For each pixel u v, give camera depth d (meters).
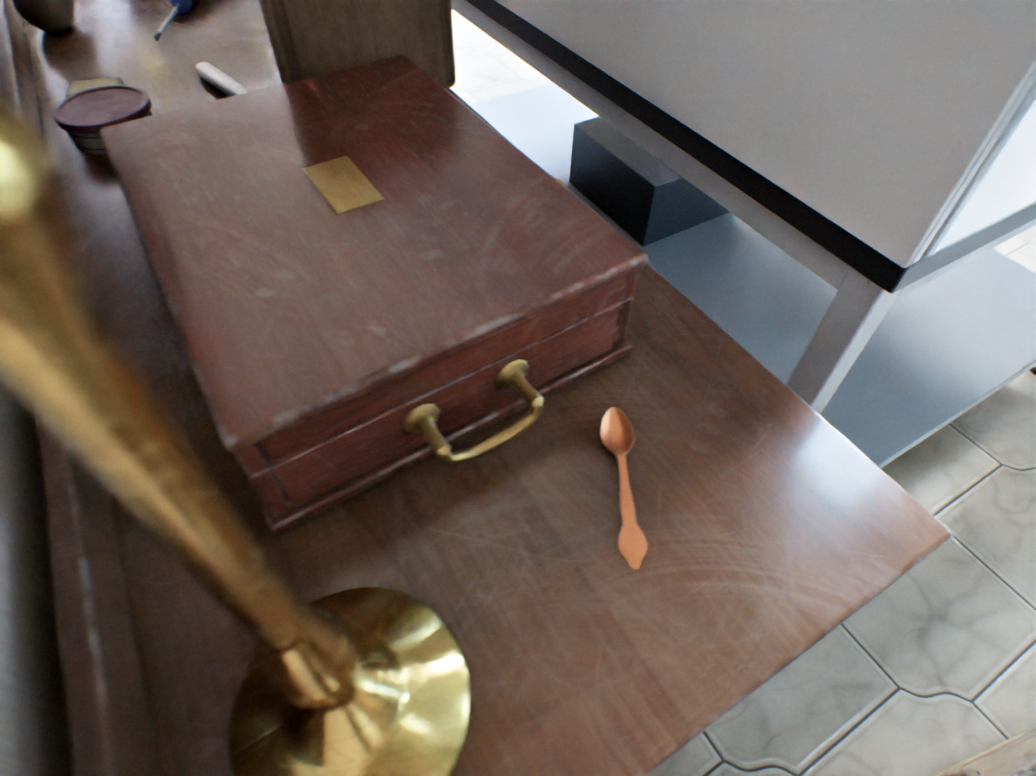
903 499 0.407
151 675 0.332
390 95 0.556
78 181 0.640
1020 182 0.540
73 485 0.352
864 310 0.522
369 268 0.399
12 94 0.658
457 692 0.316
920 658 1.114
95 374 0.108
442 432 0.419
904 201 0.440
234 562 0.166
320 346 0.353
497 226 0.430
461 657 0.330
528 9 0.752
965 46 0.371
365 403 0.354
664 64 0.591
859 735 1.033
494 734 0.316
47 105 0.746
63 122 0.647
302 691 0.234
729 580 0.370
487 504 0.401
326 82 0.572
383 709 0.289
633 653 0.342
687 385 0.469
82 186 0.634
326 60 0.650
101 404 0.112
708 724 0.321
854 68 0.435
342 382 0.336
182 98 0.761
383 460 0.402
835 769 1.000
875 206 0.461
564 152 1.807
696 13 0.535
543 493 0.407
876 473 0.420
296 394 0.330
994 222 0.501
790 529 0.392
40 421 0.380
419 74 0.585
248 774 0.291
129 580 0.366
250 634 0.346
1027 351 1.303
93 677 0.286
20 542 0.348
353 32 0.654
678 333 0.505
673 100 0.599
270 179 0.465
